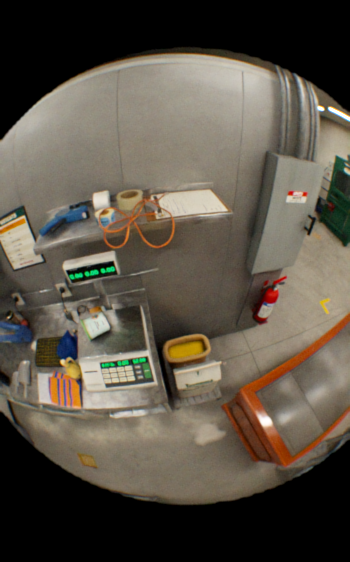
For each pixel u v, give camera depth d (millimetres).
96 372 908
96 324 942
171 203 842
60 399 829
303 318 2280
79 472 805
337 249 3278
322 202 4427
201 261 1310
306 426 818
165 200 863
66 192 779
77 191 797
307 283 2677
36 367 956
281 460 666
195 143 783
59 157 646
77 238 705
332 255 3141
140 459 1207
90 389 875
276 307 2409
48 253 967
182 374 1248
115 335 1010
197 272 1372
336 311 2316
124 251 1111
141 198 824
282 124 703
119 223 749
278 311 2368
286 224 1106
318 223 3894
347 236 3209
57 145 598
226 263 1379
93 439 1290
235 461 1189
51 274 1069
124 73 423
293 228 1142
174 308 1592
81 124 573
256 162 903
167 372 1732
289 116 662
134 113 616
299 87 464
